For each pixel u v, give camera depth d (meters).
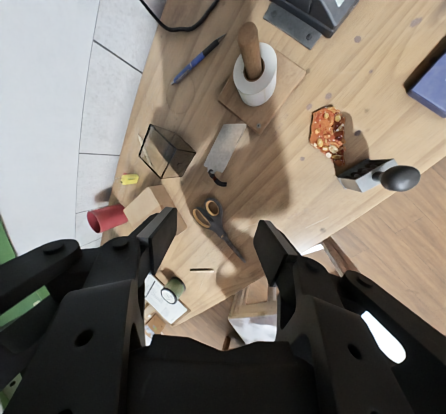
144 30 0.259
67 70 0.218
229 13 0.209
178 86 0.280
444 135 0.159
